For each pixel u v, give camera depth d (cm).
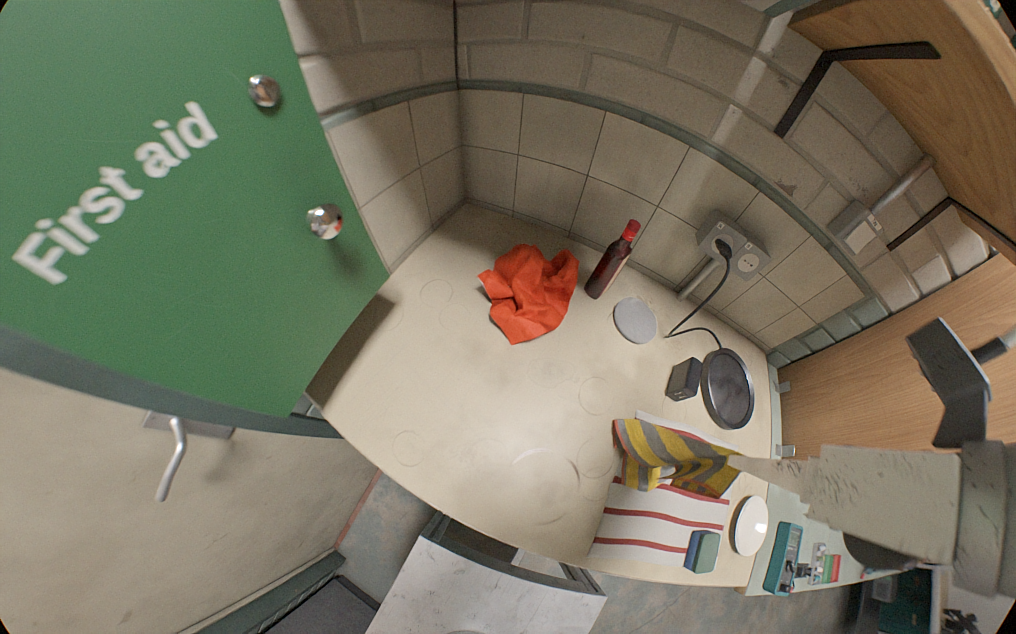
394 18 12.8
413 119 27.3
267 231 11.3
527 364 35.3
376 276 26.7
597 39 16.2
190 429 13.1
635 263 46.0
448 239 48.8
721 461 13.6
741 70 9.6
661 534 20.3
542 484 26.1
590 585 25.0
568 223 47.4
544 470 27.1
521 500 24.8
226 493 18.1
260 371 14.1
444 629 17.4
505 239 49.3
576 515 23.5
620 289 43.9
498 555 72.4
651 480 24.4
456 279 43.1
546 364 35.4
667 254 39.3
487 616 19.8
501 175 44.9
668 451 19.2
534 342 37.2
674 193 29.3
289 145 9.6
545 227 51.6
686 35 10.3
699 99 16.0
